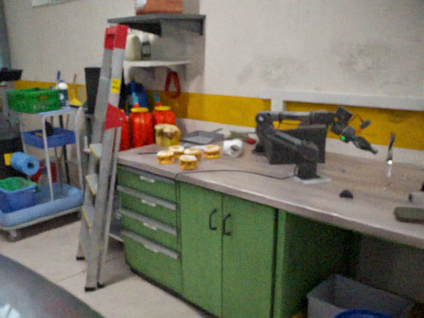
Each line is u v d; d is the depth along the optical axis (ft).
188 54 10.887
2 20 17.862
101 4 12.978
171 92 11.673
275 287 6.855
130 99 12.279
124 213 9.349
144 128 10.267
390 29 7.356
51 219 13.521
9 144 14.643
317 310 6.945
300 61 8.706
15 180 12.953
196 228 7.816
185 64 11.028
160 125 9.637
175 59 11.264
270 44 9.112
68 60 15.090
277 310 6.942
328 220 5.686
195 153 8.246
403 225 5.202
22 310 2.800
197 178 7.332
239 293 7.404
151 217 8.850
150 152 9.047
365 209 5.727
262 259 6.835
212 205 7.369
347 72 8.067
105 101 8.623
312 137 7.771
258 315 7.198
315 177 6.898
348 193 6.104
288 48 8.830
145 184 8.726
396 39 7.325
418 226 5.160
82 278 10.002
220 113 10.583
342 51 8.041
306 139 7.774
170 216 8.382
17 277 3.413
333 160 8.074
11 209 12.032
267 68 9.306
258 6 9.103
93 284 9.408
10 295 2.986
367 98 7.784
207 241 7.683
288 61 8.901
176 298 9.079
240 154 8.750
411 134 7.513
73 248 11.513
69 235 12.320
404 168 7.429
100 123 9.828
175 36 11.066
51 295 3.242
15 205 11.980
